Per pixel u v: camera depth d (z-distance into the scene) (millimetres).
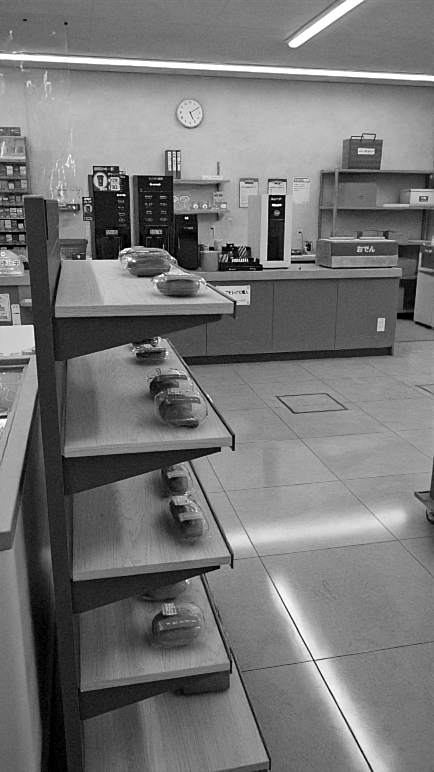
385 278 5555
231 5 4389
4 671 1022
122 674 1264
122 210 4986
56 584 1166
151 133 6836
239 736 1459
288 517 2793
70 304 1049
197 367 5350
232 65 6224
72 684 1231
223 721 1501
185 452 1163
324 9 4471
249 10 4501
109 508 1418
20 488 1130
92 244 5006
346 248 5435
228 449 3564
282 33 5103
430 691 1797
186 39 5301
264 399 4480
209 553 1240
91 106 6635
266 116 7052
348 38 5249
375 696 1778
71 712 1248
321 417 4106
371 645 1984
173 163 6747
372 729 1666
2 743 1057
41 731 1260
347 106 7218
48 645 1691
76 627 1400
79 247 5464
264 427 3918
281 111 7073
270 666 1892
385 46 5509
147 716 1515
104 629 1397
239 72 6621
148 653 1324
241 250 5709
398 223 7735
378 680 1838
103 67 6404
